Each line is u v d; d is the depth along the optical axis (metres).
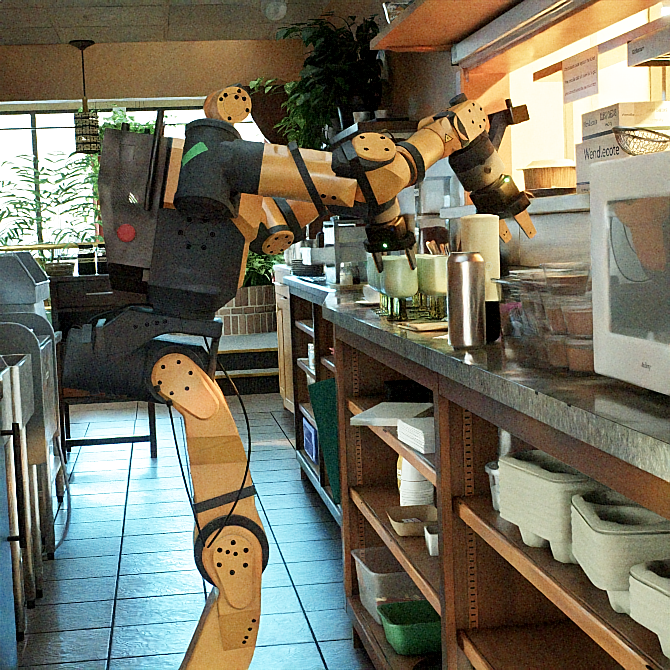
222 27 7.215
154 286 2.259
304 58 7.733
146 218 2.248
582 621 1.594
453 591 2.295
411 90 4.640
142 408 9.010
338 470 3.642
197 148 2.094
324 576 4.426
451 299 2.169
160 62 7.665
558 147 4.686
